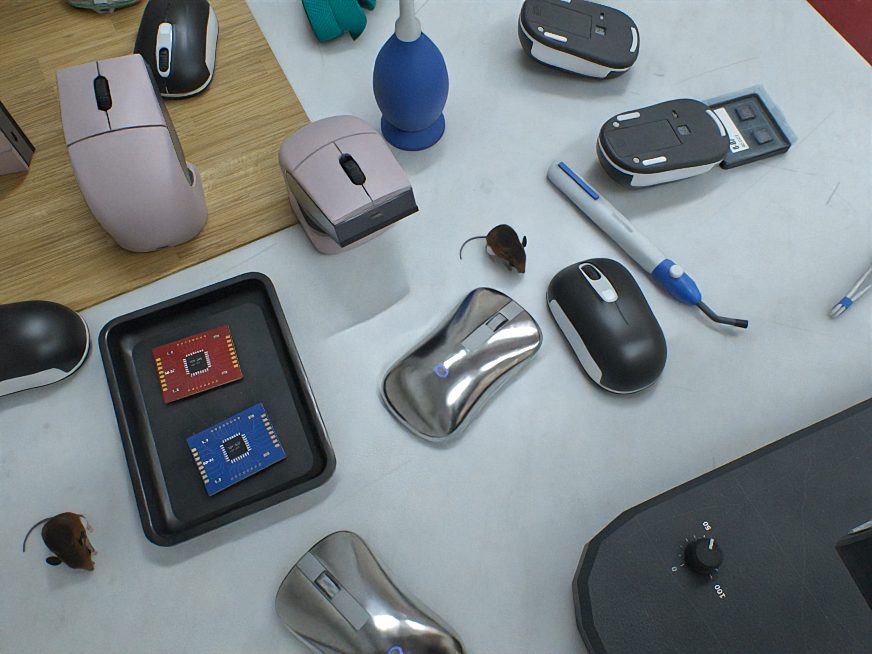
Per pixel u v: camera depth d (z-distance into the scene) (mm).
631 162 495
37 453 451
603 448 452
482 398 451
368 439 454
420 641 384
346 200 428
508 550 427
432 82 492
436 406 441
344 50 590
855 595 387
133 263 503
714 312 492
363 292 498
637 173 497
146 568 422
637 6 611
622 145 501
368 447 452
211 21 572
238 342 479
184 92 555
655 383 470
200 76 554
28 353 443
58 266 502
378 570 405
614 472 446
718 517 404
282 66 583
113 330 469
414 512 436
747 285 501
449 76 579
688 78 578
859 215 524
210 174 535
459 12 608
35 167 537
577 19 556
